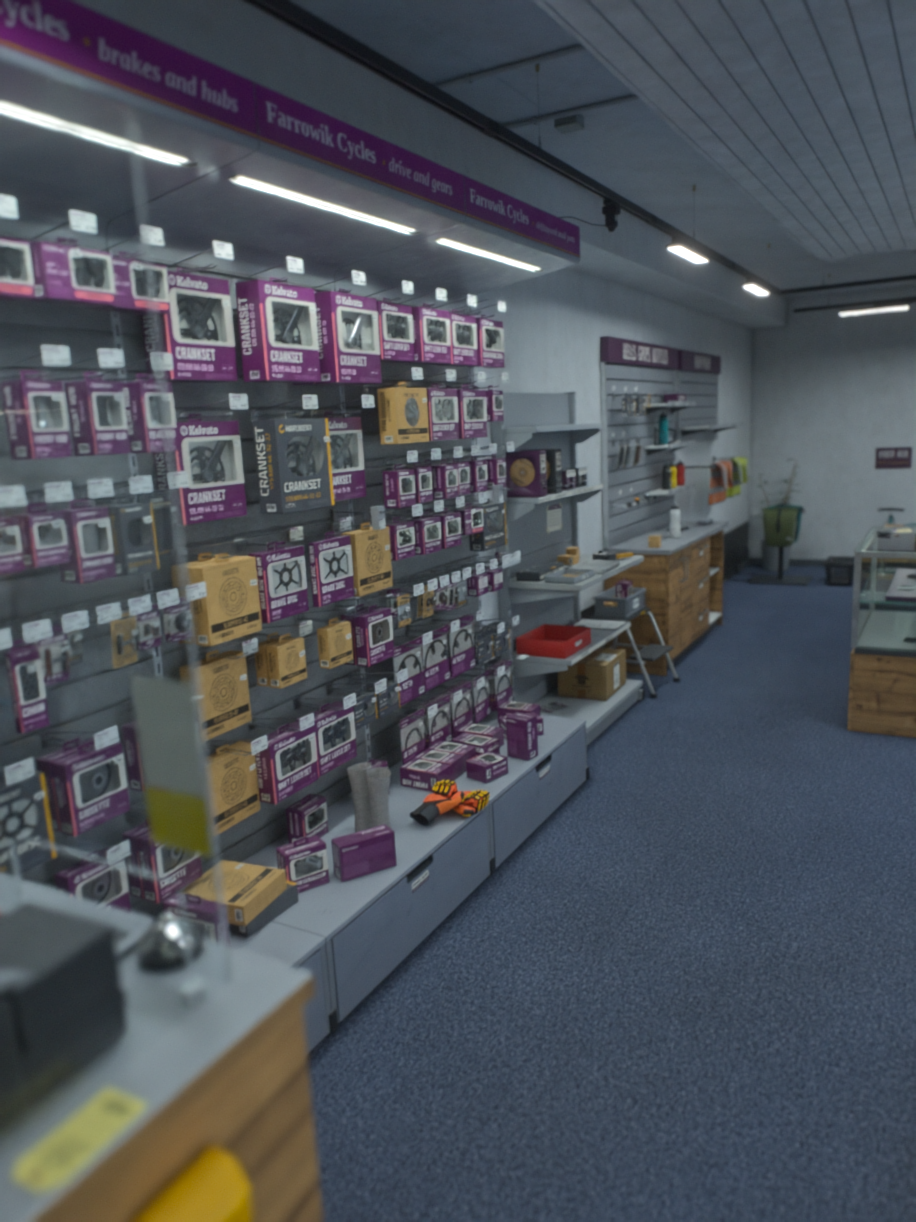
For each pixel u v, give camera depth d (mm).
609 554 5061
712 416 8207
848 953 2825
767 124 2946
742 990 2671
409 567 3763
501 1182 2038
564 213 4262
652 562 5837
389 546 3308
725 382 8708
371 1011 2662
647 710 5269
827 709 5124
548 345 5031
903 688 4593
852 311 7716
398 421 3259
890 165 3503
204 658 2762
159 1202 904
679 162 4137
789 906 3110
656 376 6679
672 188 4602
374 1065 2435
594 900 3214
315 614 3229
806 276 7888
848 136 3099
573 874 3406
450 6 2489
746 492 9842
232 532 2837
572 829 3782
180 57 1852
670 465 6750
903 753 4421
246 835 2977
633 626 5992
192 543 2708
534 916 3130
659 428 6672
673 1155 2088
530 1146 2135
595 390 5702
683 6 2051
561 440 5187
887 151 3307
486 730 3878
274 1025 1049
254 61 2413
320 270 3129
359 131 2395
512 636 4765
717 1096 2261
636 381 6326
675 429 7290
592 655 5209
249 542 2907
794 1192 1972
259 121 2064
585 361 5526
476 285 3845
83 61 1655
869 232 4832
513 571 4729
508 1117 2228
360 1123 2233
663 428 6652
